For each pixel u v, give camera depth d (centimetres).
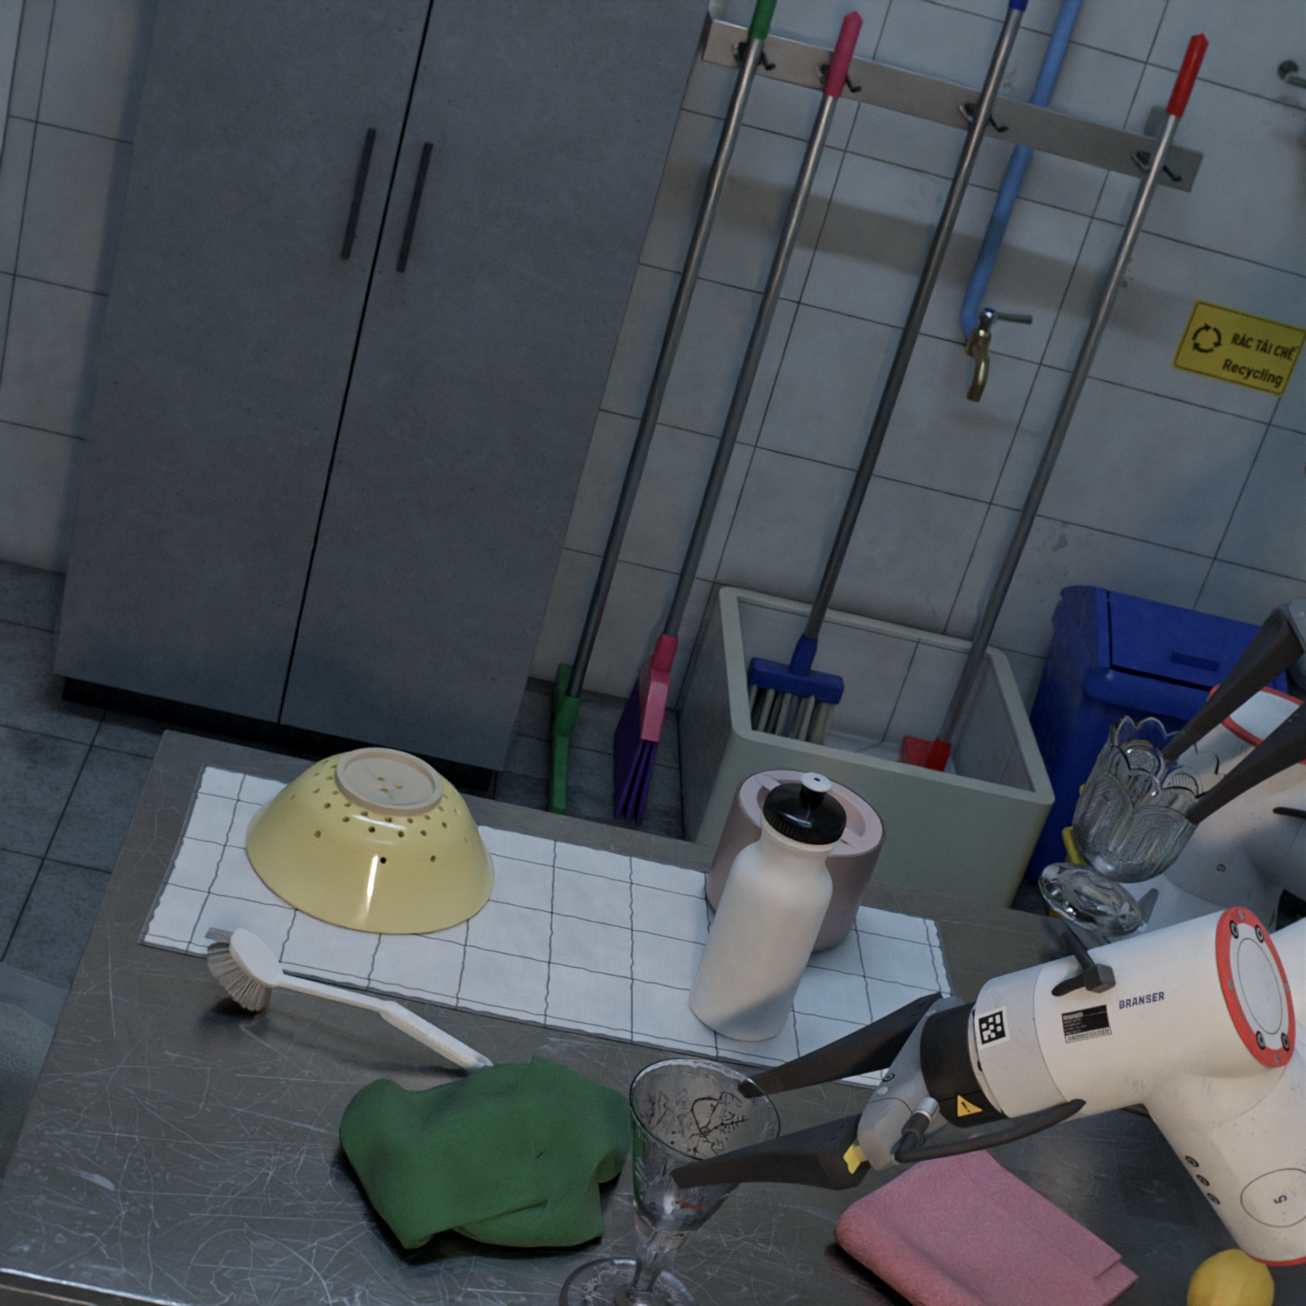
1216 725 148.6
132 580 297.6
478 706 308.1
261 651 303.3
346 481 291.0
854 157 316.8
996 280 326.3
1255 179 318.9
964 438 338.8
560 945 155.2
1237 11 306.6
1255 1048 96.3
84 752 304.0
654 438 338.1
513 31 262.3
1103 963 101.3
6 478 339.4
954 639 352.8
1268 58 310.0
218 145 268.4
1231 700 147.6
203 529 294.1
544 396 285.6
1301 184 319.3
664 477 341.3
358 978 145.6
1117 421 337.7
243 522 293.7
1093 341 302.5
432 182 271.3
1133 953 100.4
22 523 343.2
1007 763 329.6
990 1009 104.1
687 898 165.0
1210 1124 99.8
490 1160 127.1
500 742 311.0
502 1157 127.4
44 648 325.9
